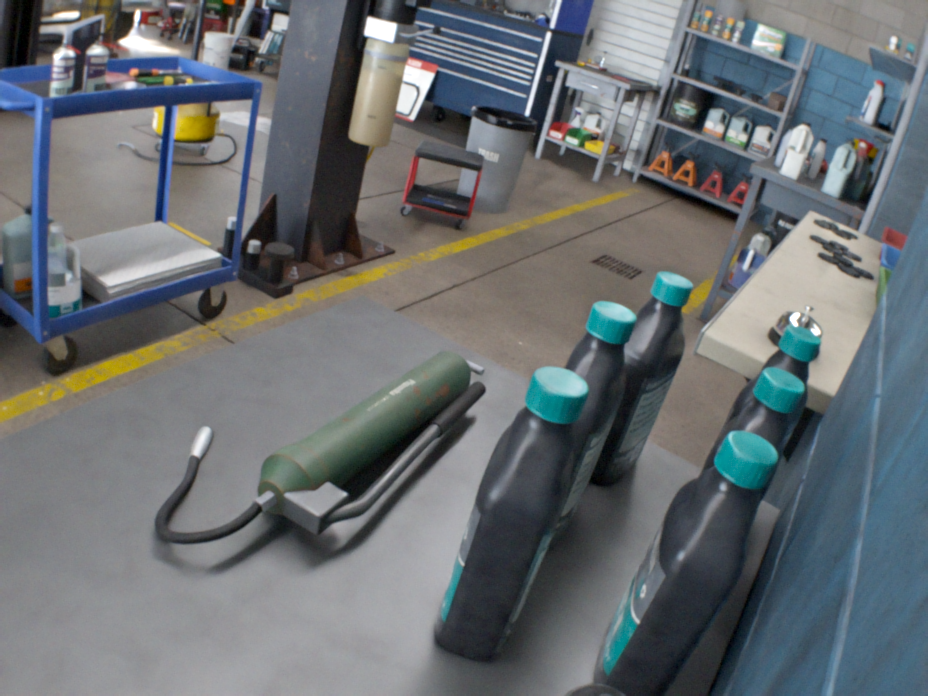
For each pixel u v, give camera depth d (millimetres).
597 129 6347
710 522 469
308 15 2784
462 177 4551
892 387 479
